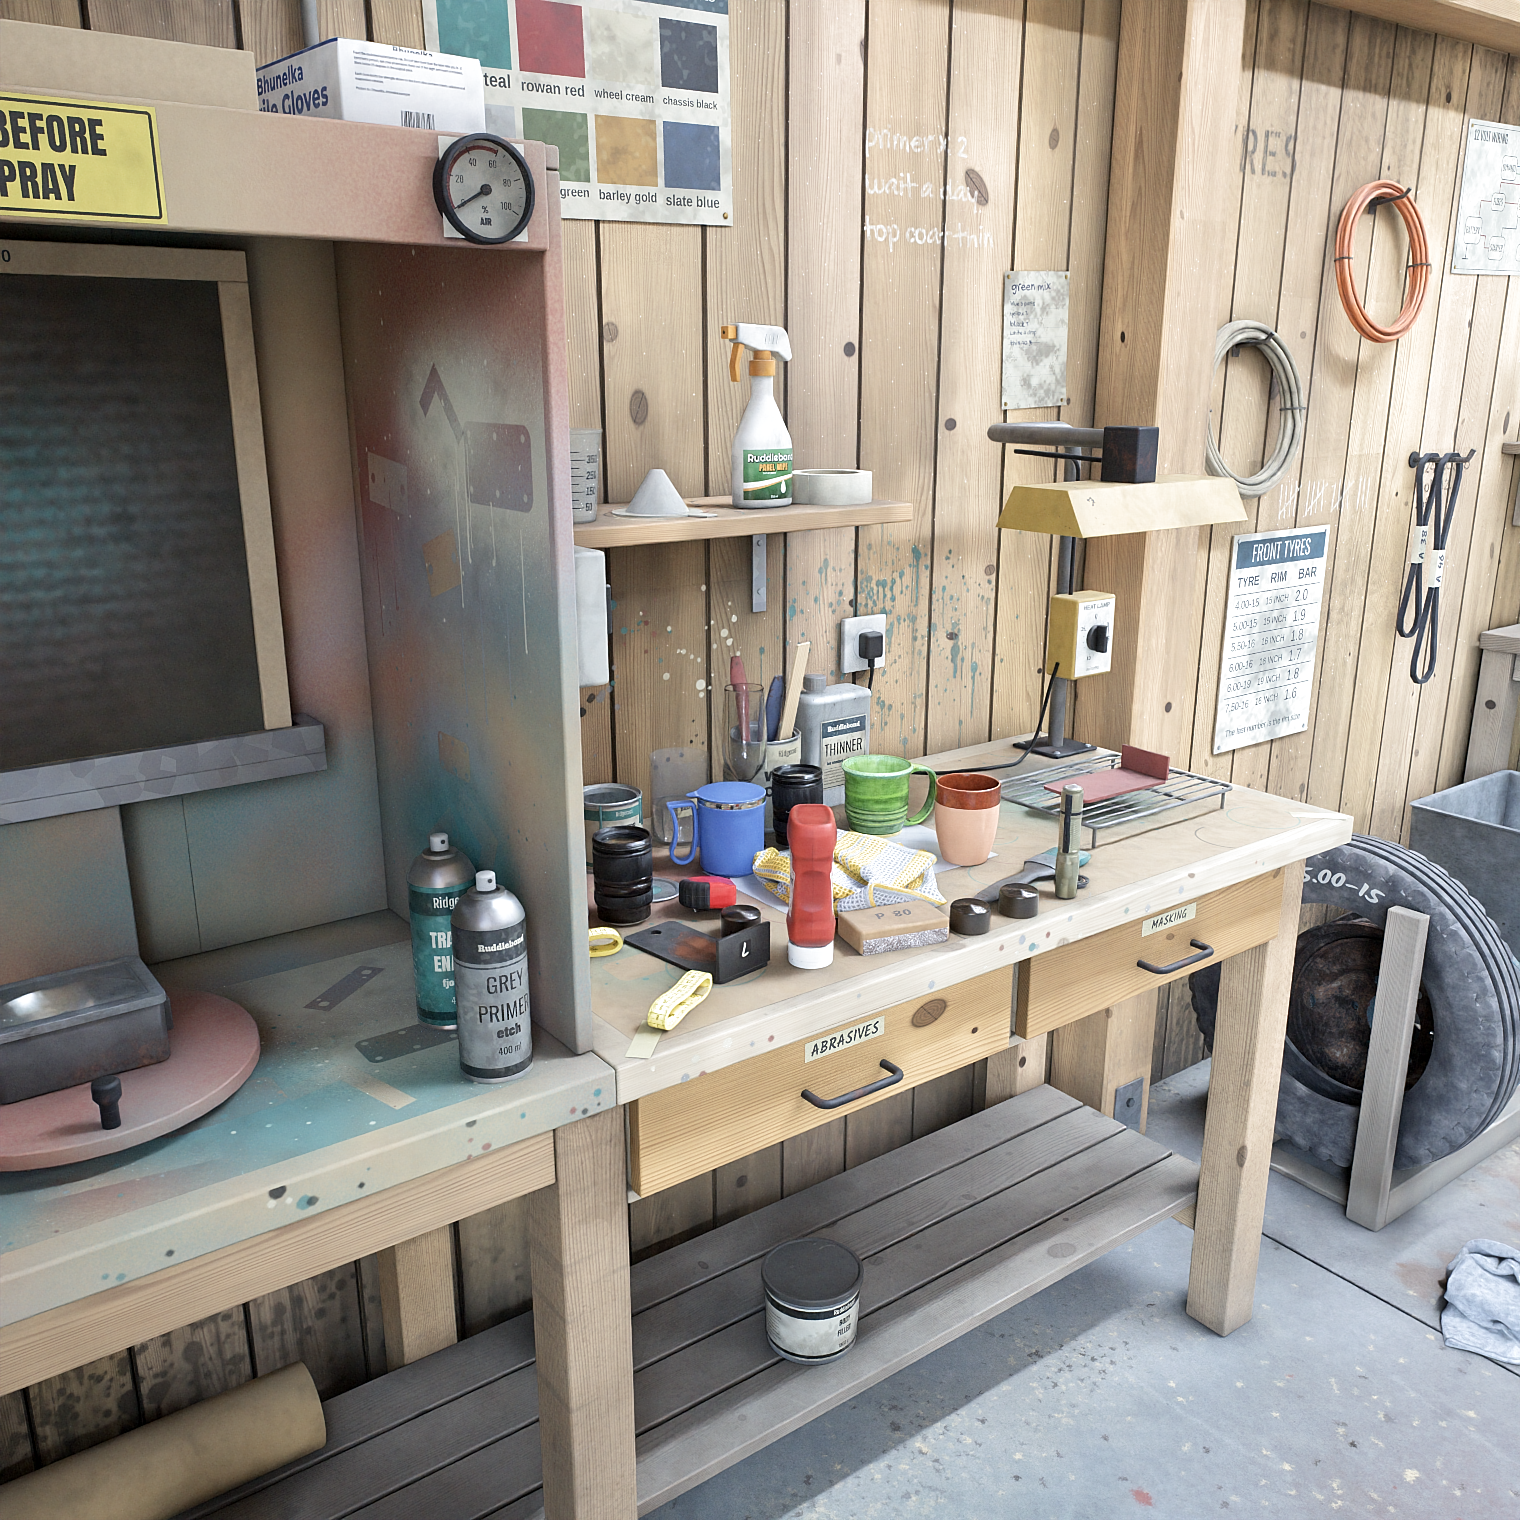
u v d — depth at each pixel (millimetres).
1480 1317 2183
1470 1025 2266
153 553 1332
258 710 1429
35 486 1258
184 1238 1035
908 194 2002
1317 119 2529
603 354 1765
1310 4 2443
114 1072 1164
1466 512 3185
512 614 1222
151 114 878
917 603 2196
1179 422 2268
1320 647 2939
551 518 1134
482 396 1196
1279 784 2964
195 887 1471
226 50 925
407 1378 1766
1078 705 2473
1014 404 2222
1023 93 2090
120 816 1361
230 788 1469
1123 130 2195
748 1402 1726
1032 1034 1659
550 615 1164
